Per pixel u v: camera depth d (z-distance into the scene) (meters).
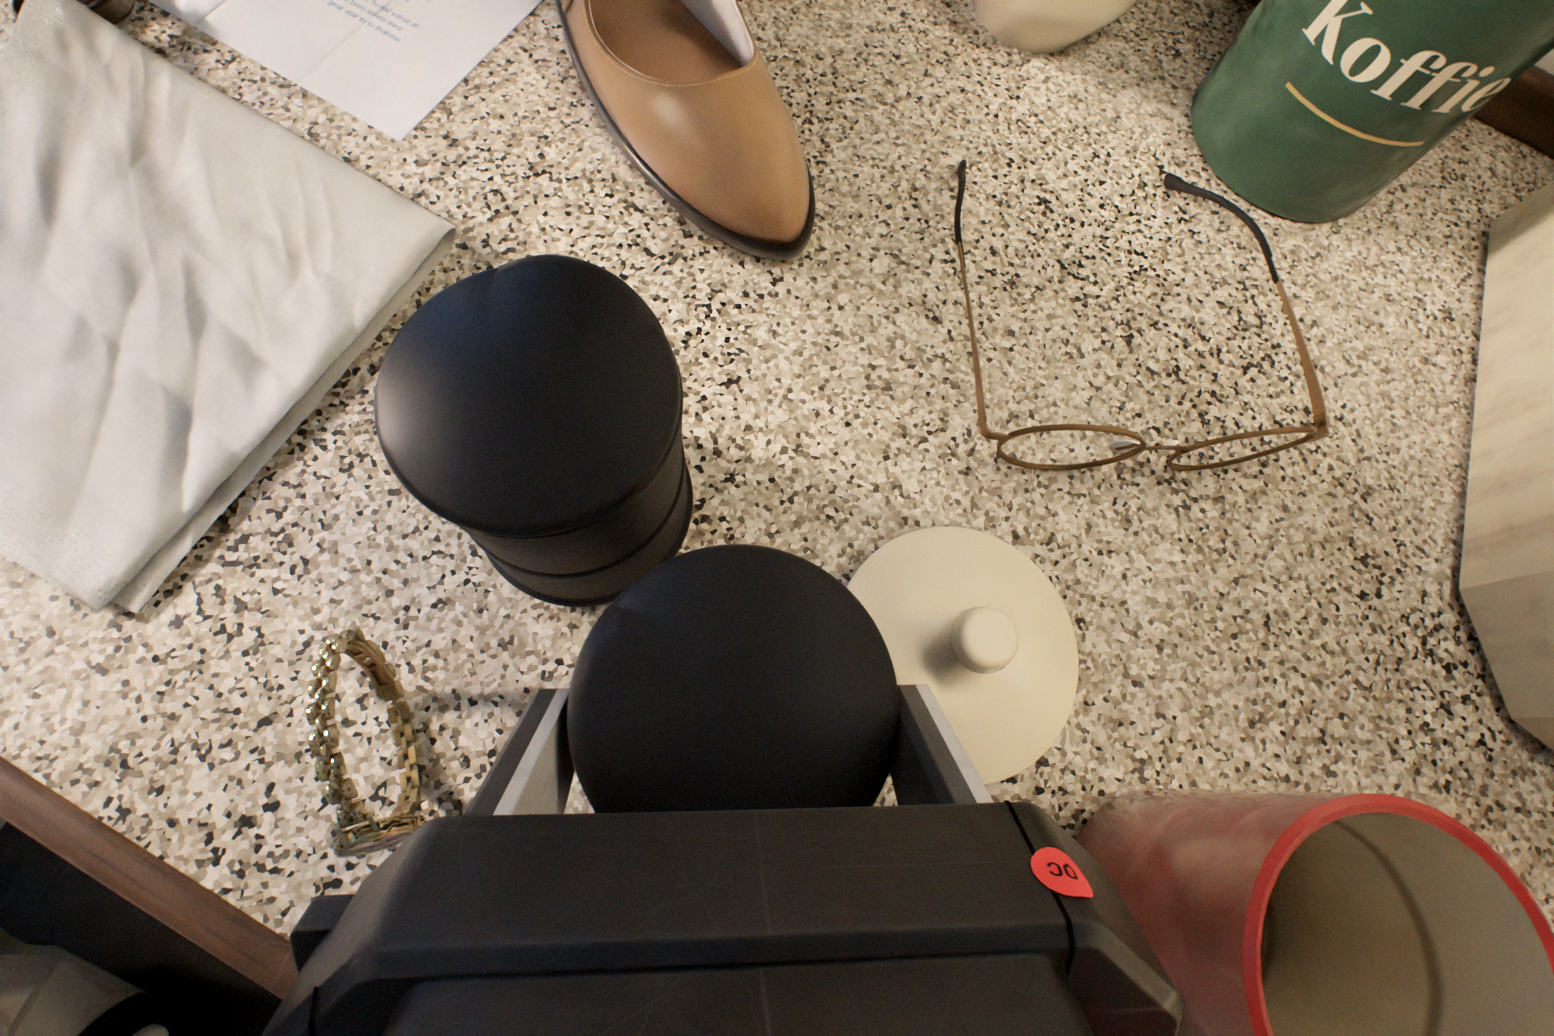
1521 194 0.381
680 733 0.152
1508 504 0.291
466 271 0.293
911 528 0.281
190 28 0.314
